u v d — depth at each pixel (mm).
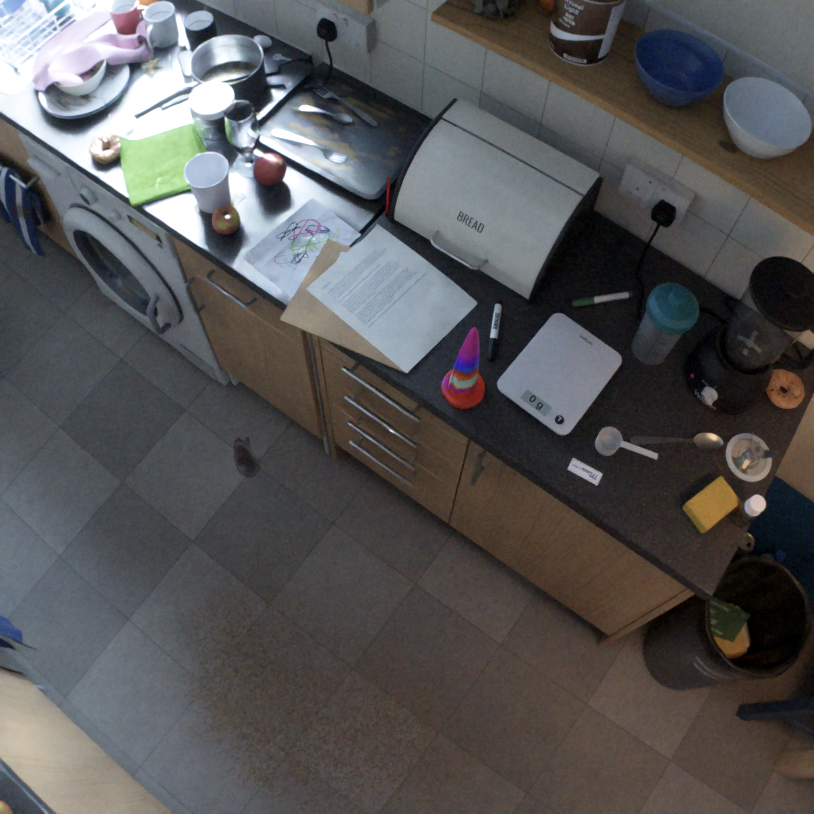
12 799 1223
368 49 1773
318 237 1713
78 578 2294
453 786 2079
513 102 1663
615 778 2087
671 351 1617
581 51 1228
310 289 1654
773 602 1884
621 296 1653
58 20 2034
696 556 1438
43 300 2694
